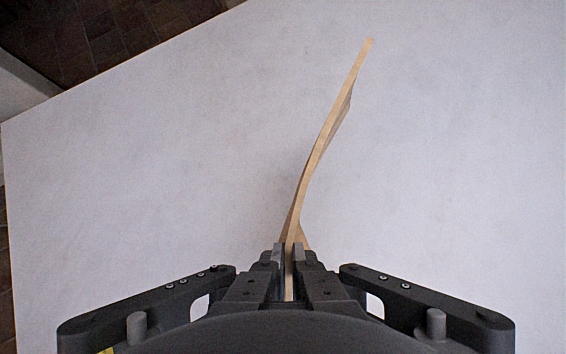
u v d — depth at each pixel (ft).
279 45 1.823
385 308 0.300
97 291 1.432
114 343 0.238
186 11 6.509
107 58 6.355
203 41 1.936
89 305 1.412
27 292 1.486
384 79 1.617
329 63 1.714
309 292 0.254
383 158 1.453
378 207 1.370
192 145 1.654
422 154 1.430
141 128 1.753
